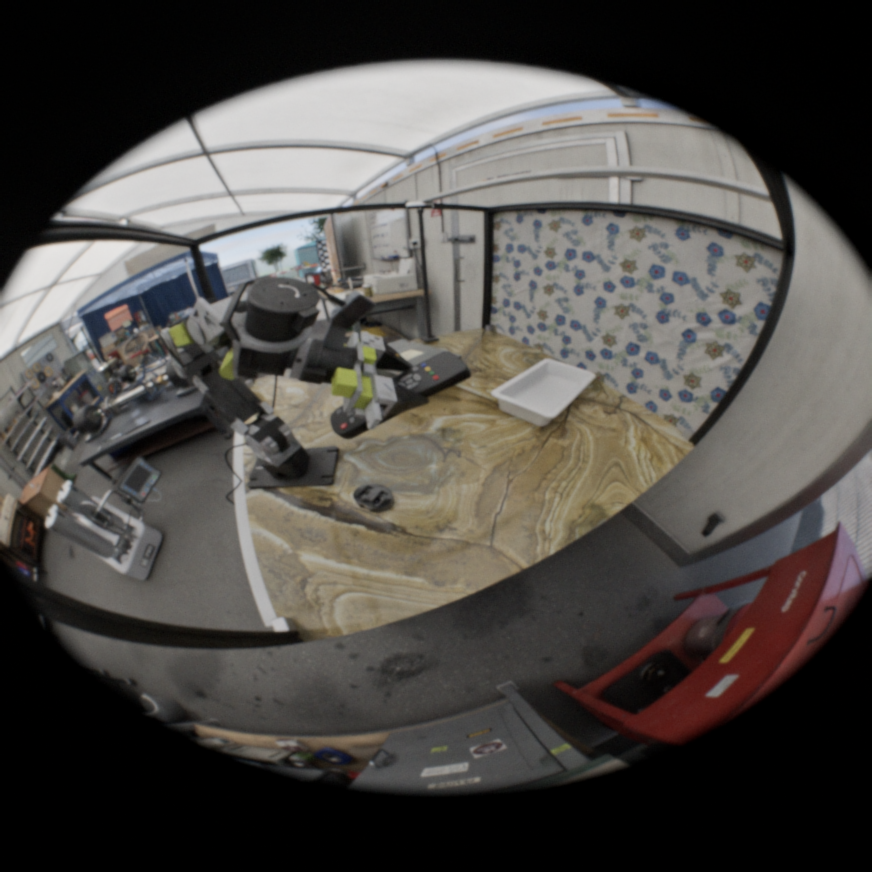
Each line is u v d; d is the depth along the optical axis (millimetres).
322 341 271
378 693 525
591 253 591
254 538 433
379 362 356
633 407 729
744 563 751
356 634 769
